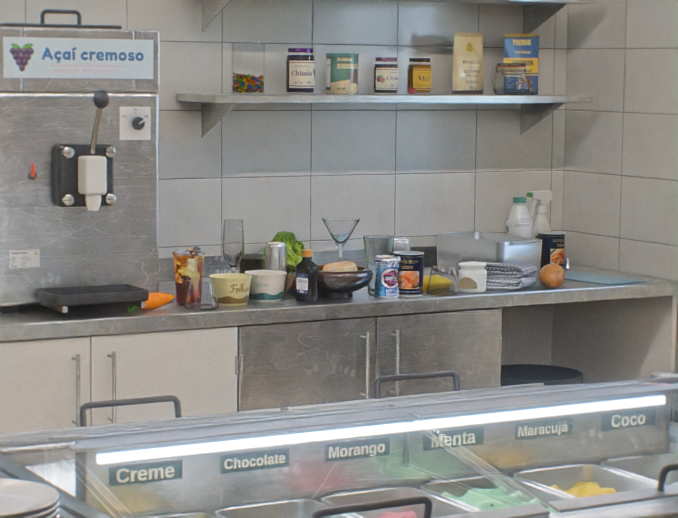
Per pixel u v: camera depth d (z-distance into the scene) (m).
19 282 4.426
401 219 5.529
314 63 5.137
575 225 5.779
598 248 5.679
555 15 5.738
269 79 5.250
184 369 4.499
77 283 4.503
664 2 5.344
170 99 5.099
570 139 5.781
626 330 5.499
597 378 5.637
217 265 5.209
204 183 5.180
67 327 4.320
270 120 5.266
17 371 4.278
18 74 4.367
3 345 4.253
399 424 2.859
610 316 5.565
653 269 5.447
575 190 5.770
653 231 5.438
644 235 5.476
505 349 5.750
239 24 5.182
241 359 4.569
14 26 4.459
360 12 5.379
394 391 4.820
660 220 5.407
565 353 5.778
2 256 4.397
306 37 5.296
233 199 5.232
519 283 5.018
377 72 5.245
